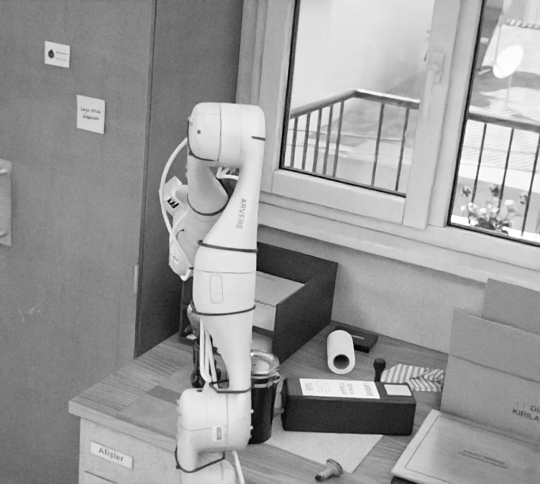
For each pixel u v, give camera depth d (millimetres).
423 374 2300
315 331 2467
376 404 2009
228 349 1426
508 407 2083
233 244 1400
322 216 2569
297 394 1994
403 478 1831
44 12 2229
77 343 2447
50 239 2399
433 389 2258
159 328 2456
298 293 2302
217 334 1423
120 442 2032
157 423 1994
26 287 2476
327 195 2522
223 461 1509
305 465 1910
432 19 2279
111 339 2392
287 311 2266
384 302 2501
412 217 2430
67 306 2430
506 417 2091
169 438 1955
